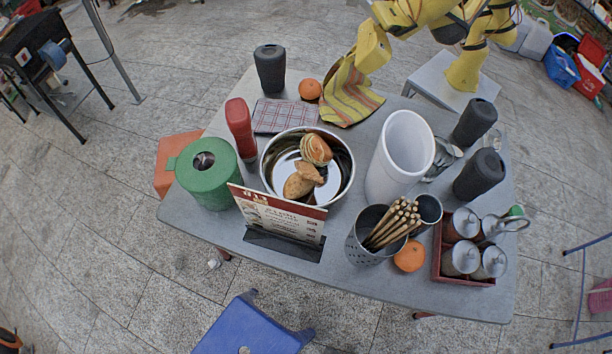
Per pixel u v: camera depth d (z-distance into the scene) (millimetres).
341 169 618
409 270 478
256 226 521
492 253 431
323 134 611
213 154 515
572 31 1495
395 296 482
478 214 565
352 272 510
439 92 1025
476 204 578
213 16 2050
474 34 826
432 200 492
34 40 752
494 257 426
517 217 337
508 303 449
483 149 502
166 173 887
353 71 653
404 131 529
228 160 507
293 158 638
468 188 536
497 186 602
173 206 584
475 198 566
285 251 528
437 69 1109
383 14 440
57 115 1095
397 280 498
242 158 597
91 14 923
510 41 729
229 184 369
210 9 2137
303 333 740
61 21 858
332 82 692
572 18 1387
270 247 532
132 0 2543
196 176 487
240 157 597
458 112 967
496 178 466
